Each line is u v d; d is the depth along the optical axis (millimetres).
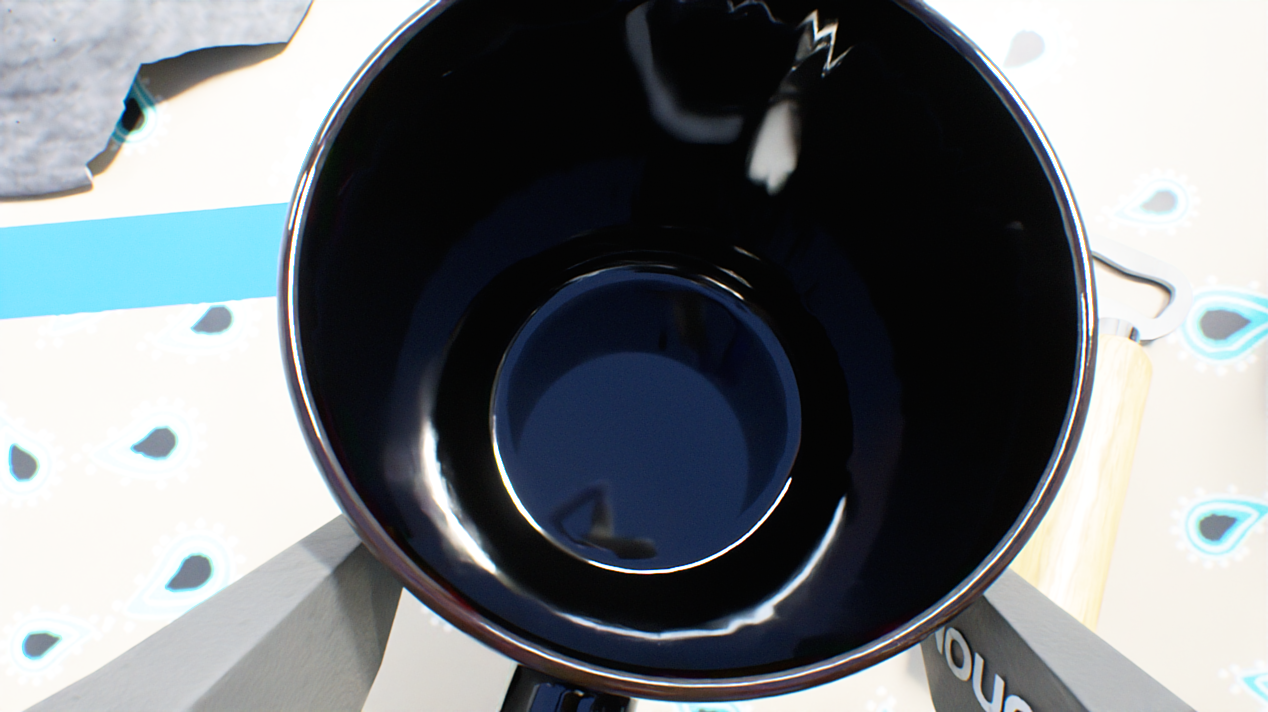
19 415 245
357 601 80
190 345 245
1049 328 77
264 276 246
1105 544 188
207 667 60
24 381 246
